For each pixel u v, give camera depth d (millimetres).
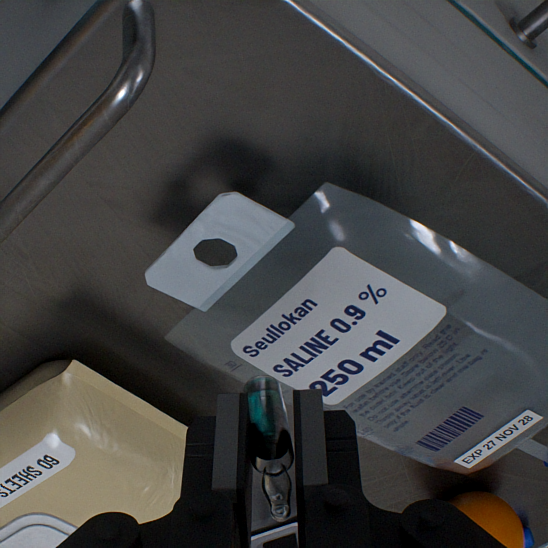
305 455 237
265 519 567
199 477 241
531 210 414
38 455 443
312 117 381
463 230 421
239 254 403
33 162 393
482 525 520
